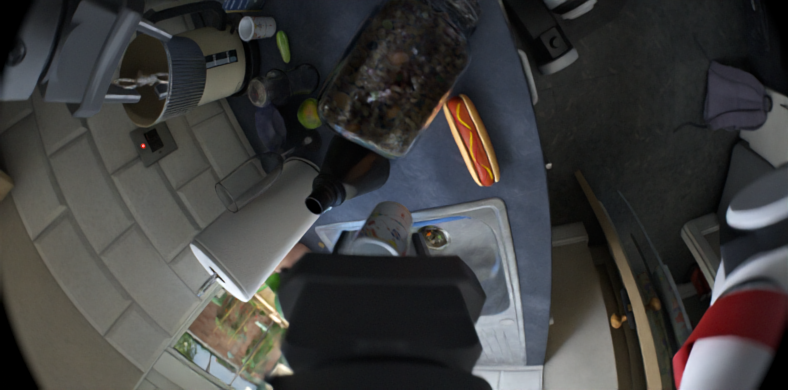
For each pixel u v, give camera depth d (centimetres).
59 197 11.6
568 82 89.5
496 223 41.4
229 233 29.9
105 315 15.5
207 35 26.8
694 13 33.1
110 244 20.4
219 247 27.7
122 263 21.7
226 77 32.9
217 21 27.6
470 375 5.4
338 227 56.6
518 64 26.0
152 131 29.9
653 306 39.1
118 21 6.2
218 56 29.2
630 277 50.5
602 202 113.1
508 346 67.7
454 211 42.3
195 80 19.3
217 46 28.5
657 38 54.6
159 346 22.7
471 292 11.4
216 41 28.2
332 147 38.9
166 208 32.0
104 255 18.8
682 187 81.4
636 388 46.4
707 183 68.9
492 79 28.4
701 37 37.1
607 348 60.4
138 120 15.9
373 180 39.9
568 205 123.6
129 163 25.8
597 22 58.2
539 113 103.8
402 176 42.3
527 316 54.0
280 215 37.6
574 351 69.0
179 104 18.5
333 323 8.3
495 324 61.2
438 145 36.7
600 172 105.1
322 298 9.6
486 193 38.4
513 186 35.9
